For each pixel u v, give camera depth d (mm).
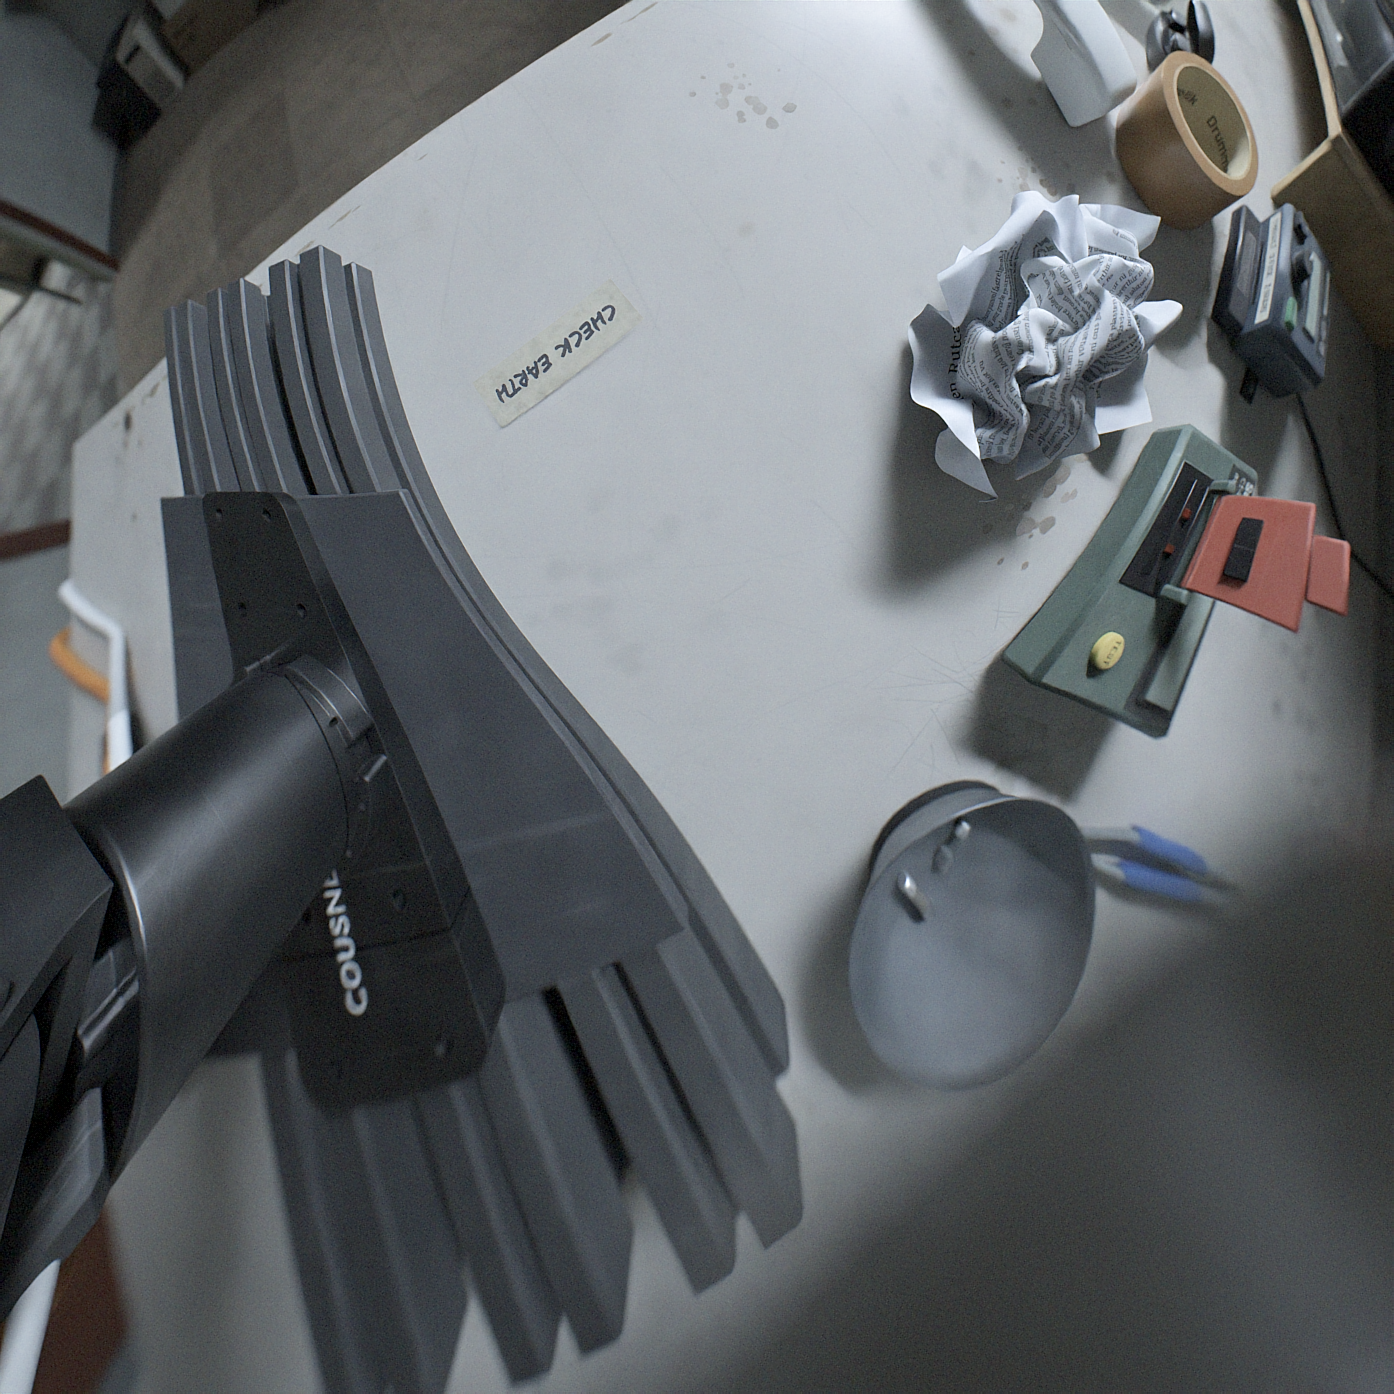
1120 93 197
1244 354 107
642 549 108
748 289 177
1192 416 105
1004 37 266
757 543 111
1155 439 99
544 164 211
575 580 94
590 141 220
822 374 155
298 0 1388
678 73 246
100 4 663
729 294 176
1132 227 160
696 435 140
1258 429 74
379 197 193
